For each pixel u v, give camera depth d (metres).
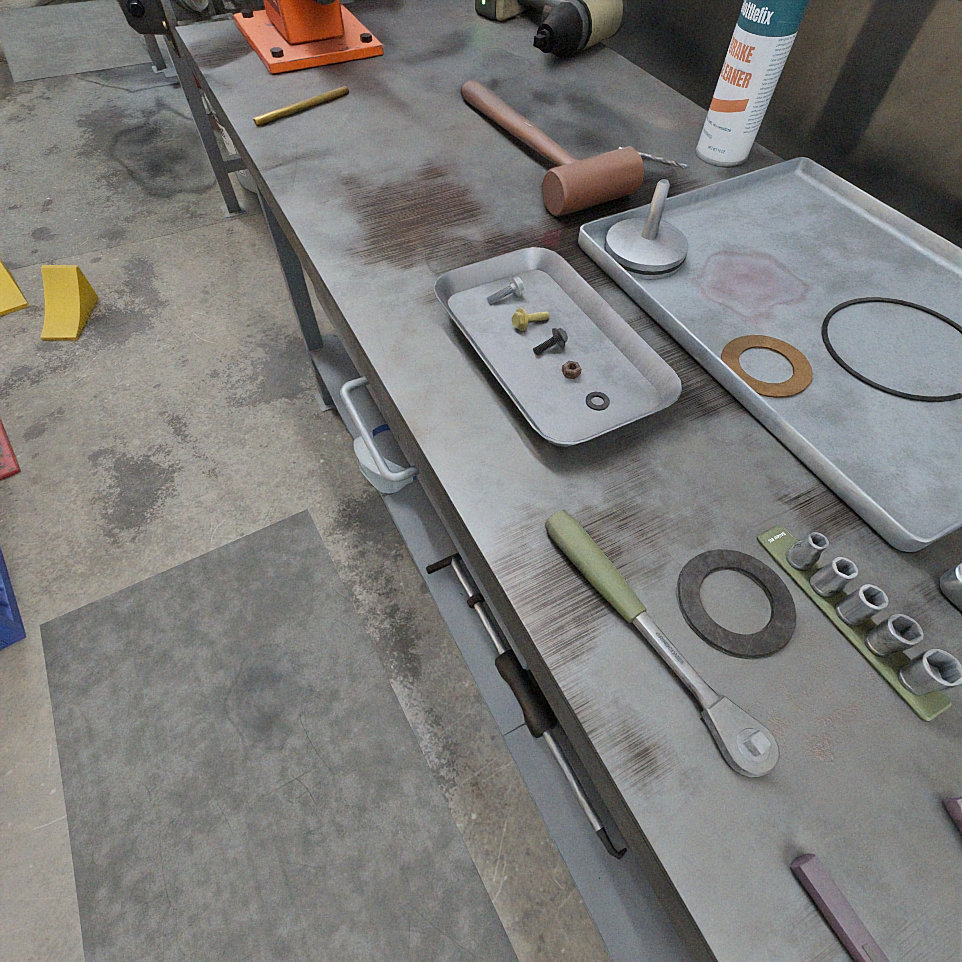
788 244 0.640
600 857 0.861
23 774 1.103
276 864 1.020
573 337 0.536
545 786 0.912
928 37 0.644
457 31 0.975
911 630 0.362
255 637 1.247
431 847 1.037
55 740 1.136
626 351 0.521
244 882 1.005
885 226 0.657
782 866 0.316
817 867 0.304
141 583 1.318
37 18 3.109
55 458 1.518
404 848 1.035
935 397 0.508
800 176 0.720
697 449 0.478
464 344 0.546
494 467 0.464
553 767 0.927
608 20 0.911
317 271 0.606
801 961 0.294
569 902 1.003
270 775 1.097
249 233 2.108
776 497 0.452
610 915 0.824
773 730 0.354
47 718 1.158
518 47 0.943
